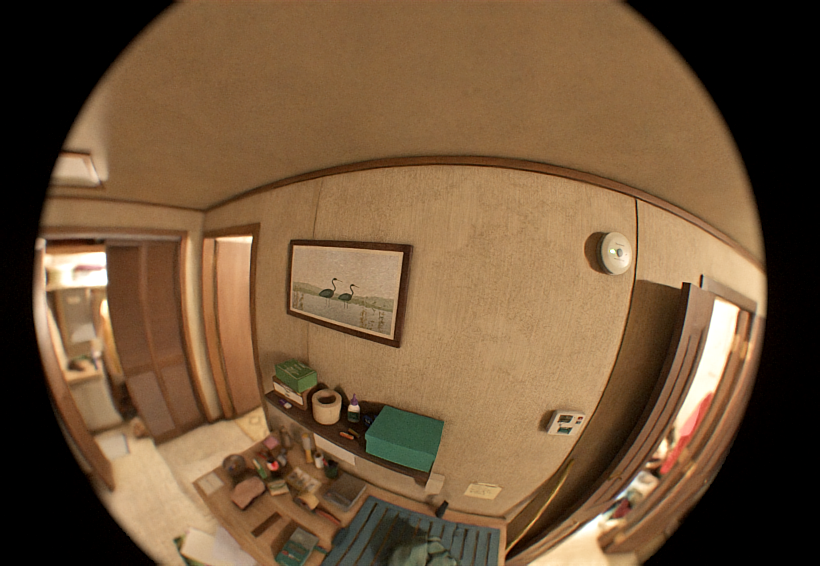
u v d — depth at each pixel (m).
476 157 0.518
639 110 0.113
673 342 0.242
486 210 0.543
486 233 0.550
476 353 0.585
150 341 0.898
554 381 0.496
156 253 0.926
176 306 1.158
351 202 0.700
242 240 1.739
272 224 0.874
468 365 0.596
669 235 0.292
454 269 0.592
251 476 0.622
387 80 0.268
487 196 0.537
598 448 0.411
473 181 0.547
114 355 0.665
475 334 0.583
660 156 0.162
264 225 0.901
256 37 0.114
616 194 0.374
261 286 0.935
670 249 0.296
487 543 0.415
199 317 1.371
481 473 0.592
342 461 0.855
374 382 0.723
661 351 0.323
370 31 0.151
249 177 0.742
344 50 0.188
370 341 0.713
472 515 0.591
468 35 0.142
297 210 0.803
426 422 0.613
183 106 0.192
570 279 0.468
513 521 0.524
